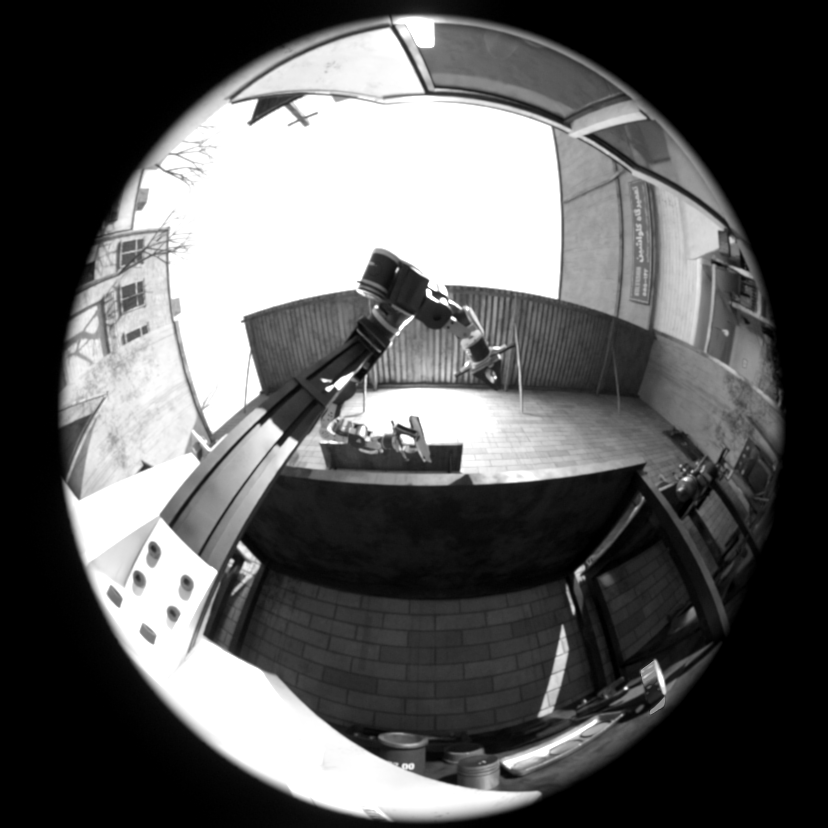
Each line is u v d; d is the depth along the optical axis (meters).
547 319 2.174
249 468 0.145
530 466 1.412
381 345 0.584
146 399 0.742
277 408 0.217
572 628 0.512
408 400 2.333
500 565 0.632
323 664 0.457
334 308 2.188
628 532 0.483
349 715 0.297
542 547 0.585
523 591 0.720
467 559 0.597
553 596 0.664
